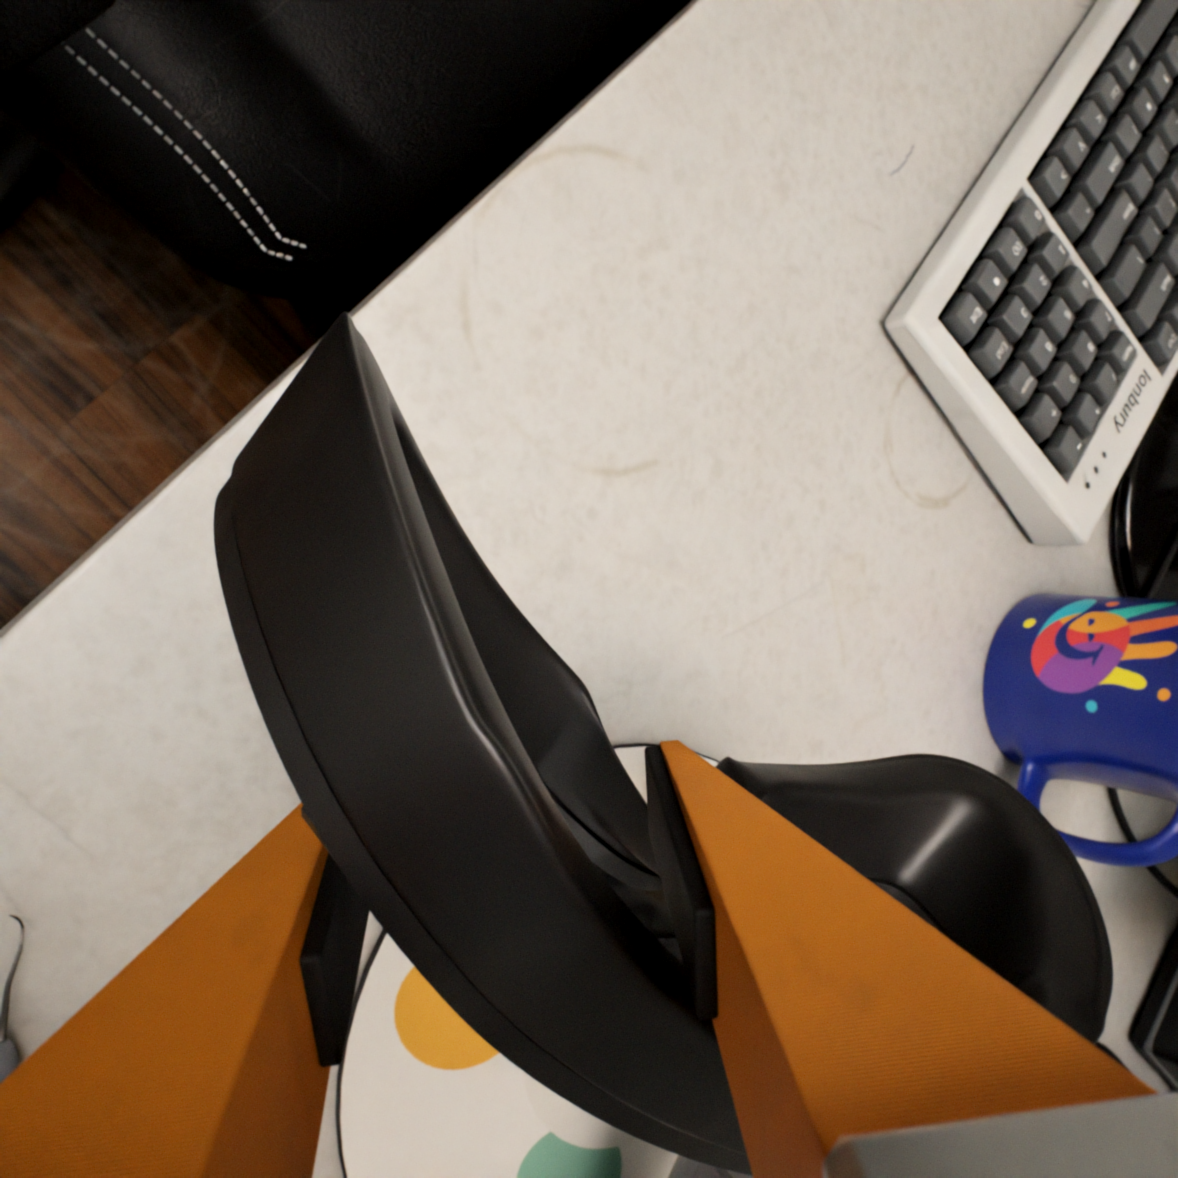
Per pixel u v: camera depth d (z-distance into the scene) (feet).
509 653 0.466
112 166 1.379
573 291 1.044
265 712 0.302
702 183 1.126
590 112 1.045
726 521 1.167
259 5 1.426
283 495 0.318
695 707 1.155
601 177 1.056
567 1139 1.075
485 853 0.286
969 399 1.289
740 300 1.163
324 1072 0.306
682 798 0.344
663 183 1.098
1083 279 1.369
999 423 1.307
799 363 1.216
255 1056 0.240
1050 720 1.341
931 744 1.378
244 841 0.890
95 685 0.820
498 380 1.002
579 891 0.291
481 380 0.992
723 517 1.164
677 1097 0.339
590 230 1.051
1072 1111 0.182
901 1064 0.213
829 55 1.220
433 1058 0.986
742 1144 0.367
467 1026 1.004
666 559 1.123
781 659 1.223
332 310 2.953
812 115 1.210
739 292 1.162
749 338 1.173
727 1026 0.293
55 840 0.810
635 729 1.111
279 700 0.300
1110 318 1.394
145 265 2.986
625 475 1.089
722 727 1.178
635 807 0.478
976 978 0.239
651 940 0.325
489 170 1.749
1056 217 1.371
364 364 0.334
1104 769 1.309
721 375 1.153
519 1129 1.042
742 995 0.264
